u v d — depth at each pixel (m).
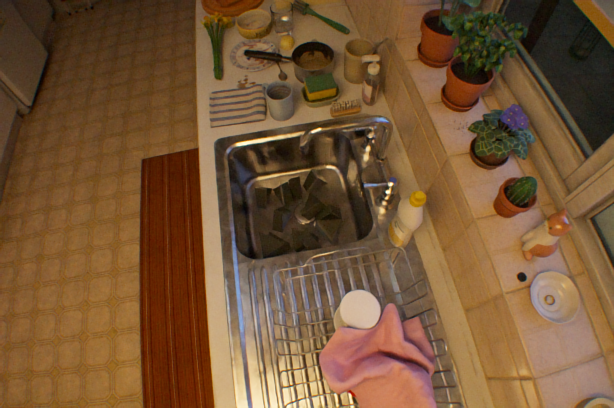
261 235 1.002
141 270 1.822
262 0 1.326
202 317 1.702
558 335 0.574
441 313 0.793
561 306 0.588
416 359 0.631
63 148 2.227
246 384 0.745
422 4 0.825
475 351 0.752
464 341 0.763
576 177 0.631
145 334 1.675
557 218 0.548
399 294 0.815
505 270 0.631
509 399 0.637
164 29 2.719
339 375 0.613
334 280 0.843
